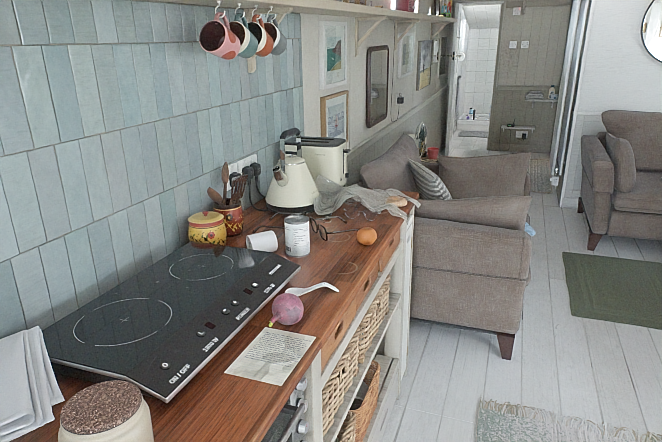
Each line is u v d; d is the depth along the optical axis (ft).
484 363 8.341
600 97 14.354
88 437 2.356
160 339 3.367
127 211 4.504
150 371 3.099
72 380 3.334
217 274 4.264
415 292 8.566
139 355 3.204
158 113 4.759
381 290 5.922
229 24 4.985
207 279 4.180
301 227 4.993
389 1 12.112
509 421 7.083
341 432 5.522
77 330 3.492
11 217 3.485
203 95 5.393
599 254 12.318
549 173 19.207
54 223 3.803
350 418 5.306
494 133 22.924
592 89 14.355
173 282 4.139
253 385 3.245
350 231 5.741
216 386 3.243
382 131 12.471
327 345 4.141
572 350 8.663
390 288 6.969
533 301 10.226
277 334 3.786
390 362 7.206
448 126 21.839
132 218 4.570
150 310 3.724
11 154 3.445
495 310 8.199
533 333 9.151
